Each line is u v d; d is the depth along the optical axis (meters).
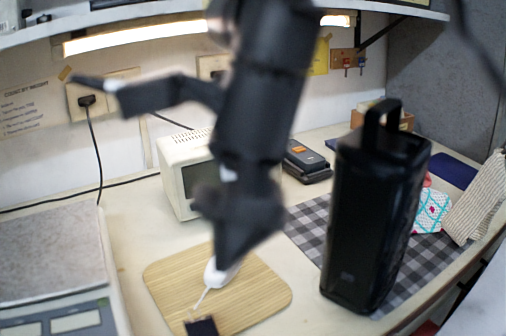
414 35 0.855
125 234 0.543
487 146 0.720
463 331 0.313
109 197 0.651
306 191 0.657
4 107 0.542
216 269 0.246
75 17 0.349
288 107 0.214
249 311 0.394
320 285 0.408
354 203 0.323
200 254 0.495
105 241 0.421
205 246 0.512
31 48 0.532
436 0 0.739
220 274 0.433
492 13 0.593
